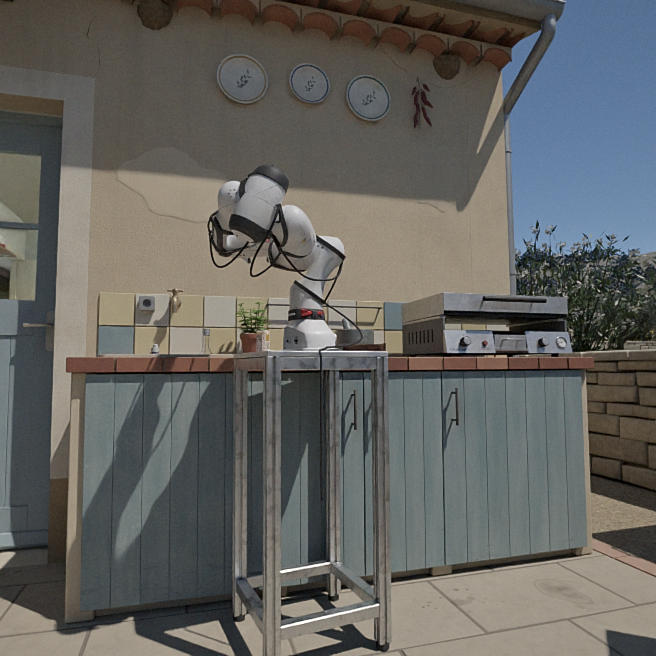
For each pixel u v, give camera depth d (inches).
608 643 58.49
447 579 77.04
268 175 51.90
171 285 92.60
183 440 68.34
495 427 82.00
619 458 139.81
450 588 73.85
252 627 62.92
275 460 53.61
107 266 89.74
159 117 94.22
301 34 103.51
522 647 57.95
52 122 95.28
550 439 84.80
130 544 65.52
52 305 94.23
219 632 61.72
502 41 111.84
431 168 109.58
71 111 89.91
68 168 89.08
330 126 103.79
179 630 62.19
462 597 70.87
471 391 81.24
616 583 74.69
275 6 97.76
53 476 84.83
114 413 66.20
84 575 63.73
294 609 67.67
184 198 94.30
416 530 76.82
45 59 89.33
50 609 67.57
